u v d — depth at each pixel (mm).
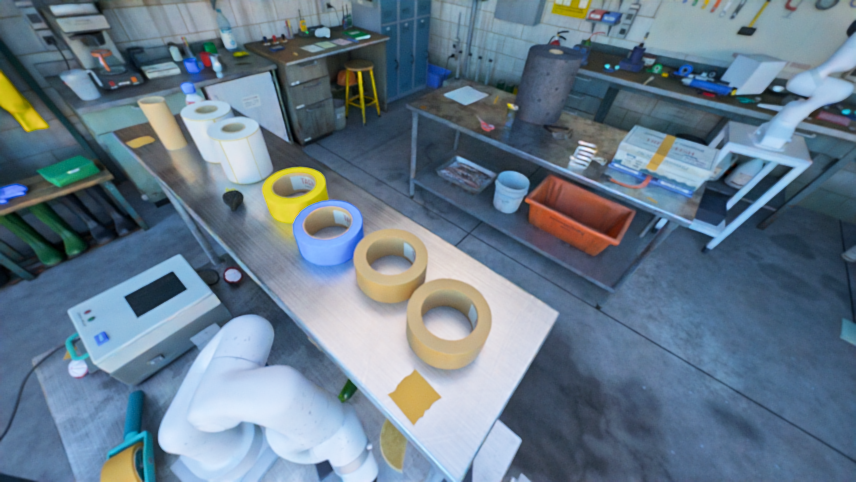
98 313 838
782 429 1669
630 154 1673
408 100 4314
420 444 352
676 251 2523
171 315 841
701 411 1703
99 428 804
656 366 1858
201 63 2419
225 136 596
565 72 1858
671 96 2616
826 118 2289
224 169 650
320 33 3275
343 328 445
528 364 421
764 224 2715
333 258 509
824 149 2291
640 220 2769
